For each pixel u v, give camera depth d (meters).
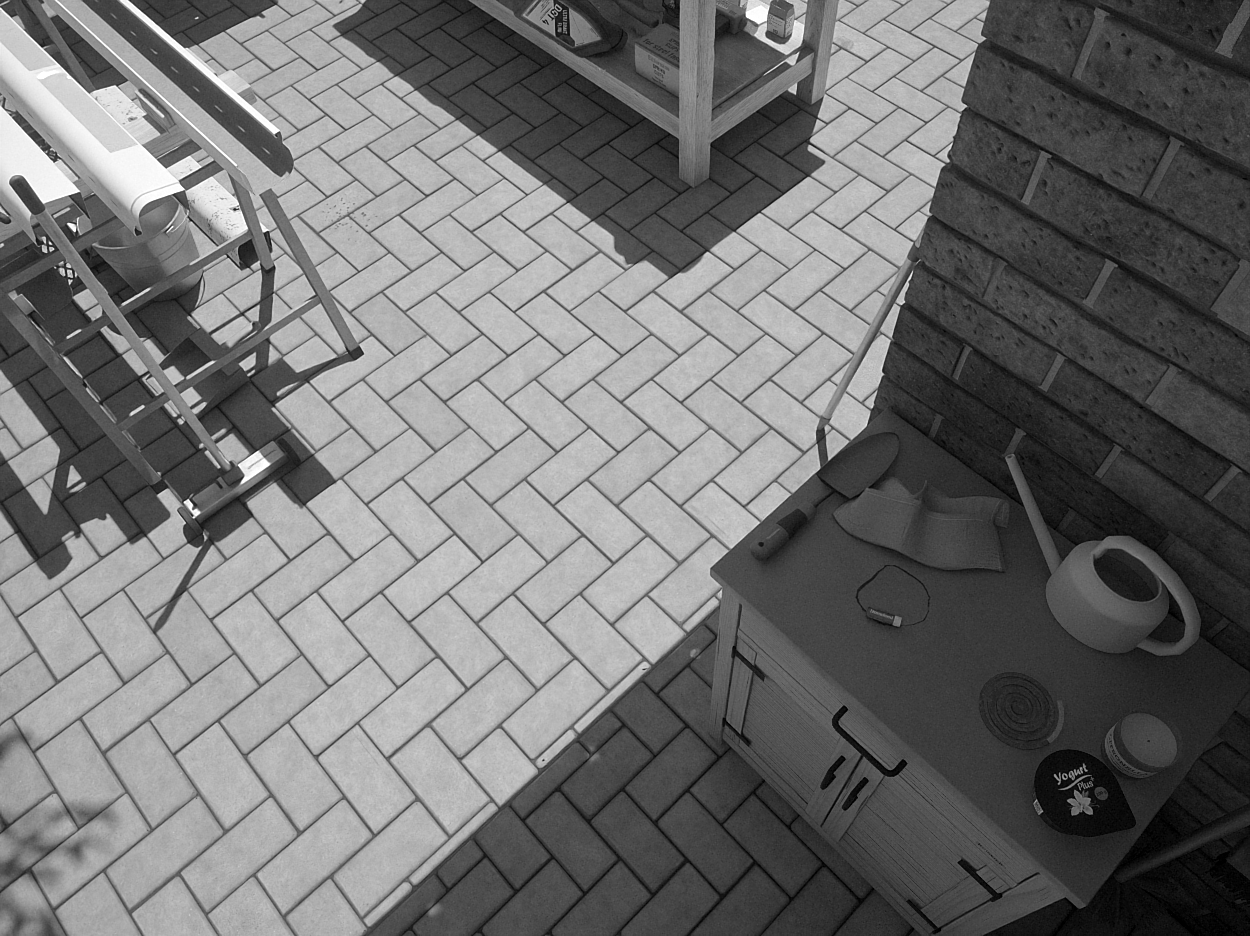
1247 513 1.187
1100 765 1.229
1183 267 1.054
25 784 2.172
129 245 2.953
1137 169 1.018
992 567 1.438
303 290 2.933
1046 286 1.217
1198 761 1.574
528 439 2.615
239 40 3.616
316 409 2.695
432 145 3.262
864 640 1.392
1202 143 0.953
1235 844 1.636
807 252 2.937
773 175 3.121
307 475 2.580
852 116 3.258
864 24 3.523
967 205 1.220
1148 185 1.027
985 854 1.397
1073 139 1.053
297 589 2.403
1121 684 1.344
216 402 2.696
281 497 2.548
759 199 3.066
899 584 1.436
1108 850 1.231
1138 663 1.359
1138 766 1.224
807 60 3.134
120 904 2.031
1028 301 1.244
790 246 2.953
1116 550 1.360
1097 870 1.219
